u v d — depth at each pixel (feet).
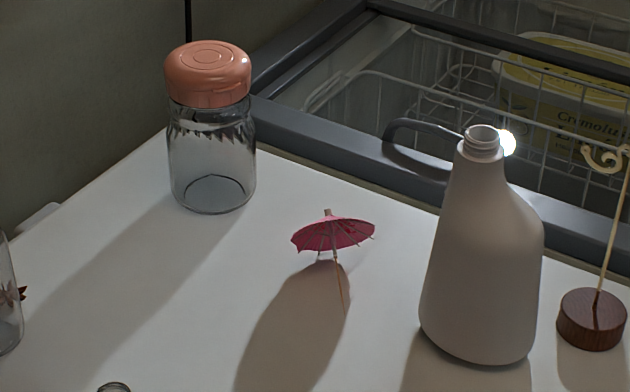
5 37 3.147
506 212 2.465
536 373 2.683
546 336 2.794
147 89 3.882
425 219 3.202
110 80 3.668
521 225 2.471
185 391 2.609
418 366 2.695
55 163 3.556
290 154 3.664
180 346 2.737
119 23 3.604
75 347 2.726
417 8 4.429
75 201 3.242
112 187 3.306
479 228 2.459
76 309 2.844
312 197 3.283
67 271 2.972
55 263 2.999
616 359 2.729
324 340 2.765
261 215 3.202
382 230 3.154
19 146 3.367
